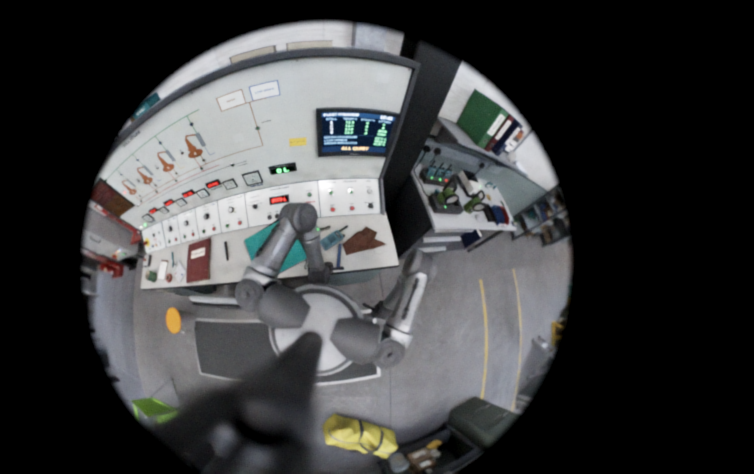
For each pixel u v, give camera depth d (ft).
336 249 3.124
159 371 4.209
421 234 3.620
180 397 3.973
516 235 5.735
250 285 1.322
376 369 4.709
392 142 2.130
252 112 1.424
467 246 5.136
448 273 5.551
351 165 2.707
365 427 3.593
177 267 2.969
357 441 3.156
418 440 3.615
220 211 3.062
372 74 1.034
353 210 3.254
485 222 3.051
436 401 4.172
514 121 0.925
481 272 5.549
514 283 5.360
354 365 4.771
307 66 0.931
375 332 1.238
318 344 0.875
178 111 0.933
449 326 5.014
